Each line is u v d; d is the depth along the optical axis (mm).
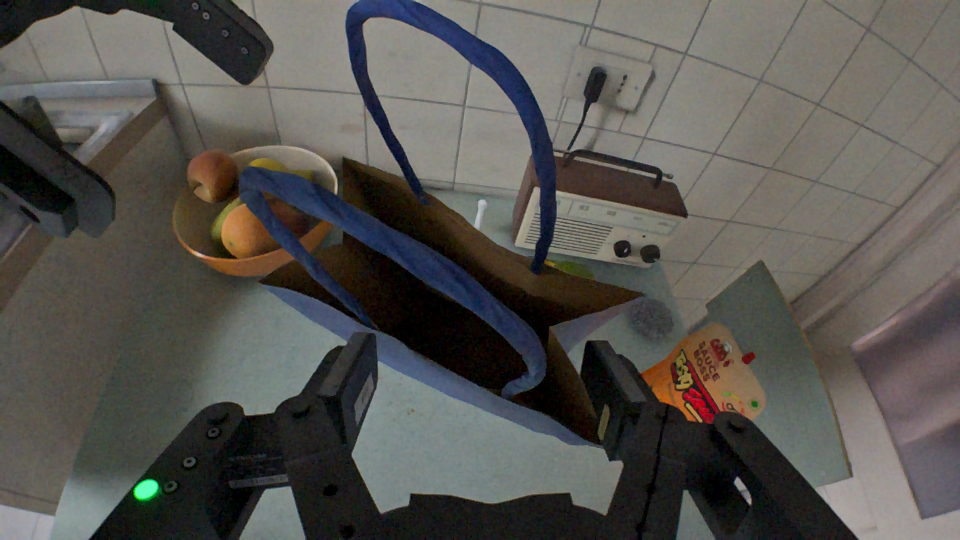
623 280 593
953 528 485
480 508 60
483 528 55
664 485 58
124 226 424
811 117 553
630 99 528
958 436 555
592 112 555
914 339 726
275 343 411
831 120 555
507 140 589
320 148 578
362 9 63
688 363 352
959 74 449
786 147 606
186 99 481
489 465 374
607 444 100
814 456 413
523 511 59
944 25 388
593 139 593
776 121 563
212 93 481
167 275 430
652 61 491
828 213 748
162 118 476
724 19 438
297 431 71
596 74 476
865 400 828
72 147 357
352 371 96
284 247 79
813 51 461
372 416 383
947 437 582
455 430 392
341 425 88
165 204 515
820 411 435
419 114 546
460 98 529
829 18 419
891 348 790
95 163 356
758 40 457
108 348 395
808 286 1001
